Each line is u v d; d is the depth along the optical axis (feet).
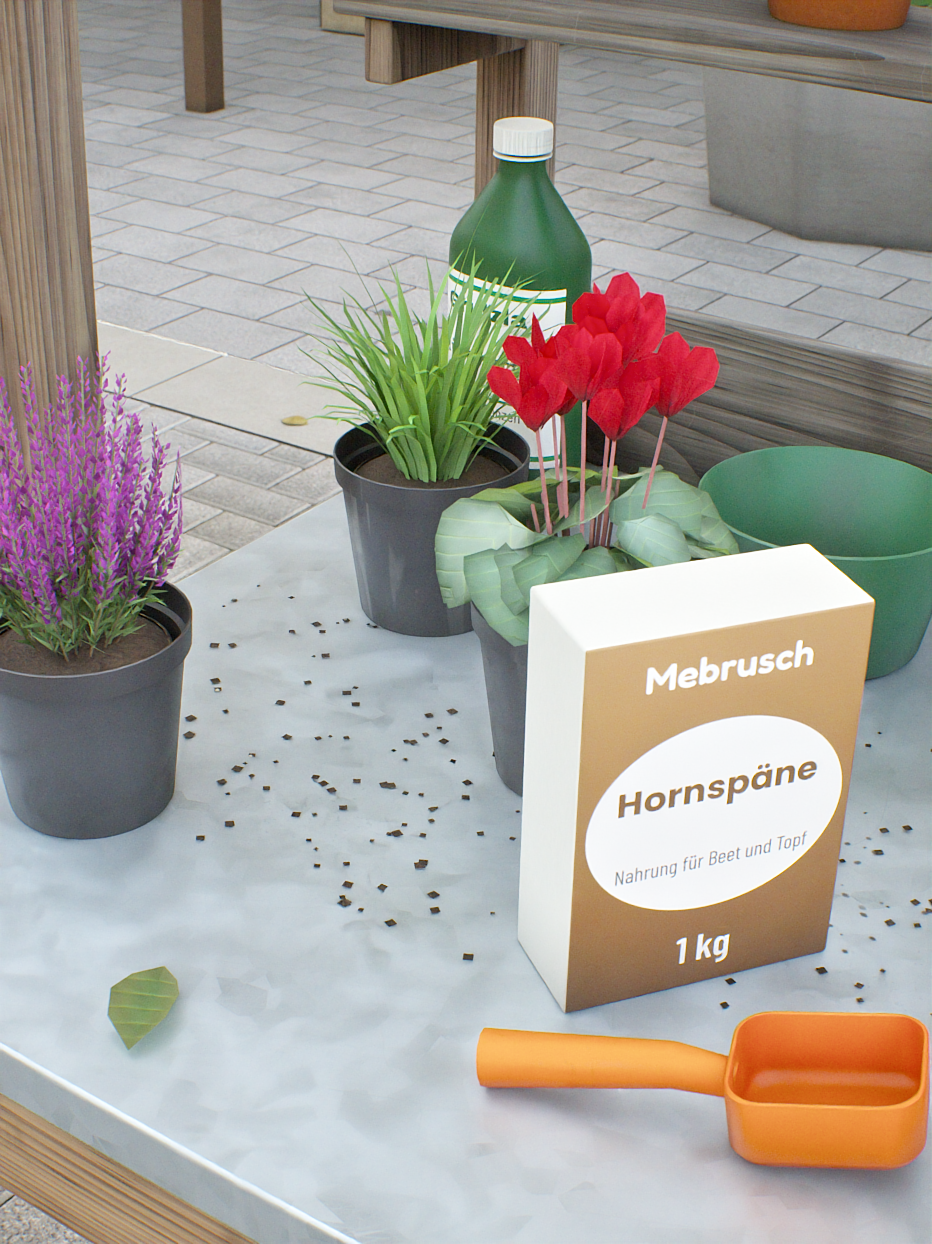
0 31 3.264
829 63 2.888
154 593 2.974
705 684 2.342
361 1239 2.164
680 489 2.854
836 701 2.433
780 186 15.420
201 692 3.276
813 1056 2.375
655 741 2.357
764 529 3.593
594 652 2.259
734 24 3.019
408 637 3.461
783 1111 2.201
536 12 3.153
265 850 2.862
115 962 2.614
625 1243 2.162
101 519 2.843
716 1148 2.304
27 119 3.316
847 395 3.733
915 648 3.372
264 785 3.020
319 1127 2.331
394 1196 2.227
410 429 3.298
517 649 2.811
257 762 3.080
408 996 2.562
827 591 2.396
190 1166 2.289
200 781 3.028
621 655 2.275
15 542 2.731
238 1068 2.426
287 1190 2.233
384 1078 2.414
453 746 3.132
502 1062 2.355
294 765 3.074
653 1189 2.241
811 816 2.515
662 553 2.770
